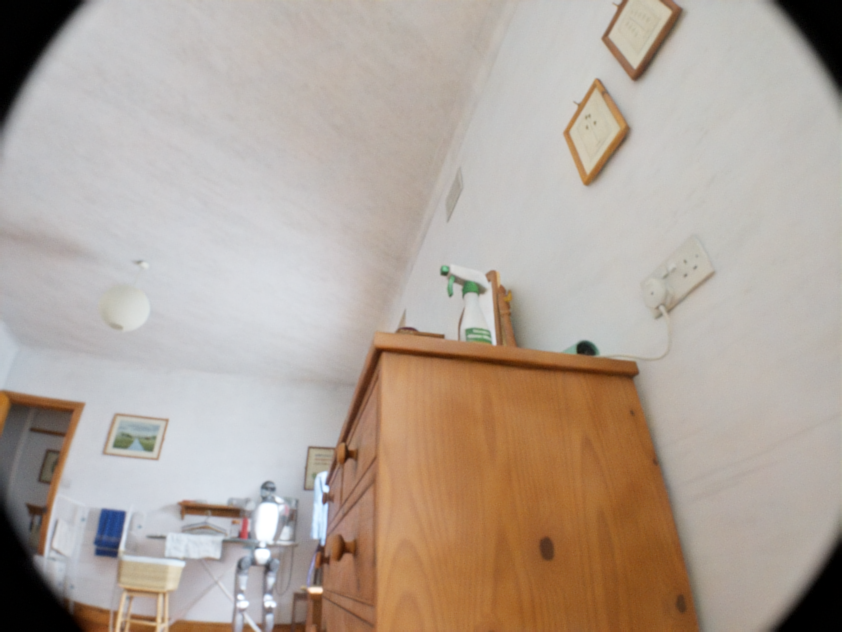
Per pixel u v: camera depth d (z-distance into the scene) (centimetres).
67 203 238.6
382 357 61.4
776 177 53.0
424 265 261.4
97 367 408.6
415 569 46.7
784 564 43.8
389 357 61.7
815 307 46.4
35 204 235.6
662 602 51.9
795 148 50.0
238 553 358.4
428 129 215.9
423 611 44.3
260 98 195.9
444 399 60.4
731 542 52.4
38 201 233.9
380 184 245.0
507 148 152.9
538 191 125.0
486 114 181.1
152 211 251.4
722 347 59.6
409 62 185.7
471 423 59.5
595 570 52.2
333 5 162.6
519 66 150.3
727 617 49.5
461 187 201.3
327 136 216.6
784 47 50.3
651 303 71.7
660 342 72.2
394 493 51.0
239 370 443.5
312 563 316.3
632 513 58.5
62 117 189.5
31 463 436.3
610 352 85.0
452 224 211.5
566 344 100.8
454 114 208.7
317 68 185.6
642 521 58.2
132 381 413.1
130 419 391.7
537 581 49.6
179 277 307.9
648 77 81.3
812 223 47.5
